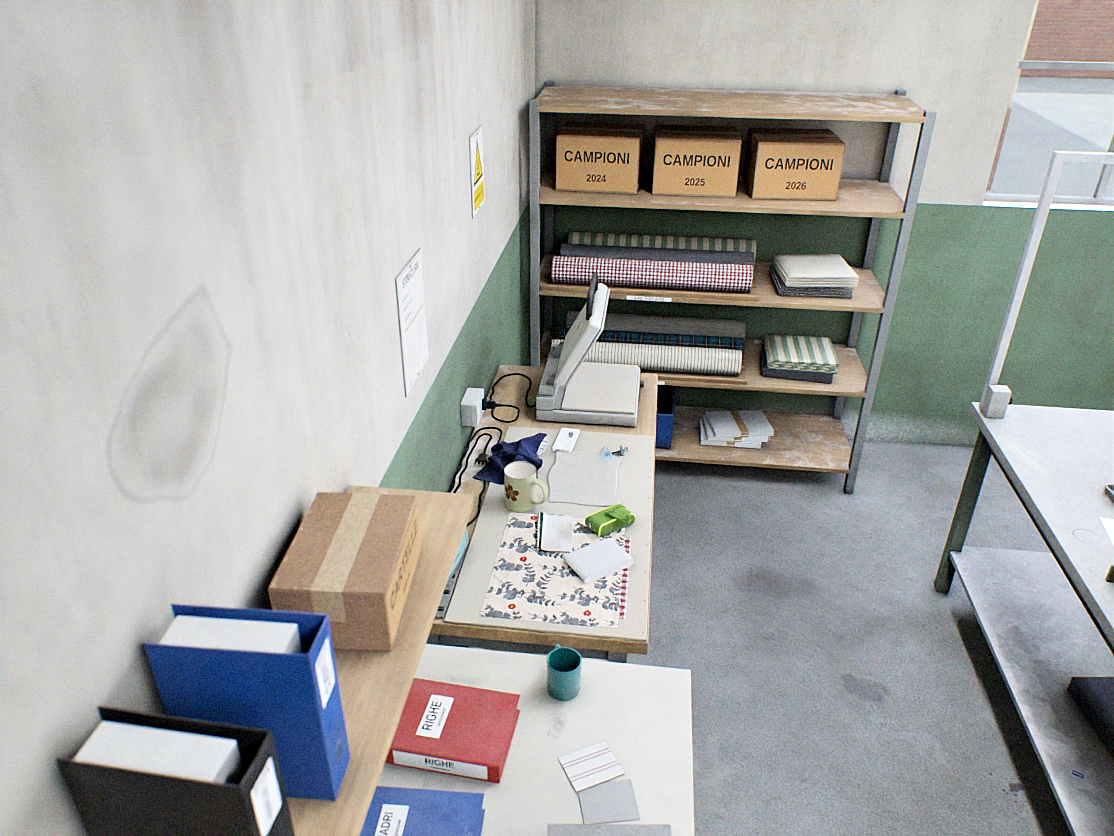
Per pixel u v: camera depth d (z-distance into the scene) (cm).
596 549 239.9
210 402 118.1
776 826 266.4
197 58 108.9
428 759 175.9
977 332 430.4
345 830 108.6
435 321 240.7
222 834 88.7
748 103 359.4
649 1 376.0
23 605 84.2
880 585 364.4
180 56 105.0
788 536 393.4
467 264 277.6
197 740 89.9
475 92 272.1
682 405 472.0
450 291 256.4
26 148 80.5
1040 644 304.3
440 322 246.6
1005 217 401.5
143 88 98.0
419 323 221.8
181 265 108.4
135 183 97.7
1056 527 257.9
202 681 103.2
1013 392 443.6
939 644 334.5
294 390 146.3
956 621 345.6
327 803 111.9
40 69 81.6
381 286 190.0
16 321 80.7
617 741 184.5
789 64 381.2
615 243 416.0
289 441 145.7
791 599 356.5
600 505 262.5
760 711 305.5
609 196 374.1
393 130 191.0
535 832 165.9
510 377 339.4
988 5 360.4
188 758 88.0
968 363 439.0
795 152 360.5
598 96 372.6
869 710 306.1
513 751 182.2
